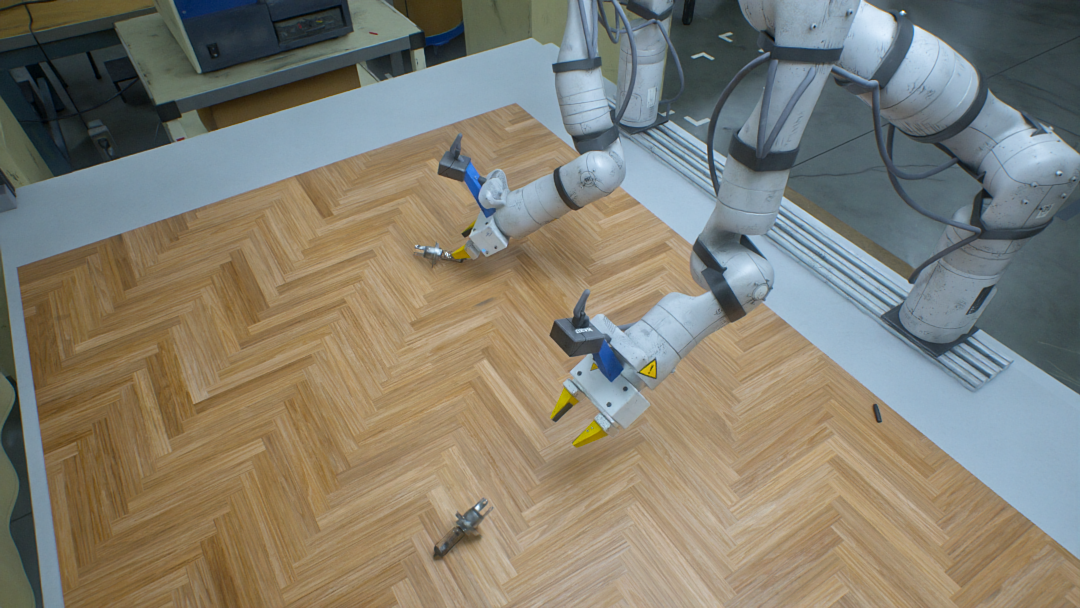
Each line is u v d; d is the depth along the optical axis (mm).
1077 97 3229
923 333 1011
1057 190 802
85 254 1228
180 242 1247
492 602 784
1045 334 2196
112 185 1379
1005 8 3947
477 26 2851
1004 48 3598
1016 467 894
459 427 954
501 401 984
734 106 3227
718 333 1068
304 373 1026
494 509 866
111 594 797
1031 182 793
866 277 1122
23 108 2295
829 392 984
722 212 761
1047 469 892
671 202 1304
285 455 927
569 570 809
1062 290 2334
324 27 1881
